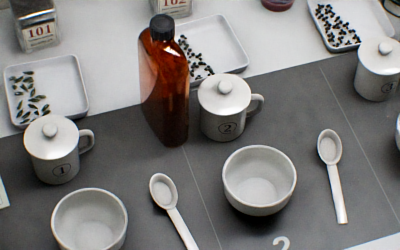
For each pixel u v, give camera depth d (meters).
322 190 1.216
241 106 1.207
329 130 1.238
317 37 1.380
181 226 1.168
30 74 1.320
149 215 1.187
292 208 1.198
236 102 1.209
